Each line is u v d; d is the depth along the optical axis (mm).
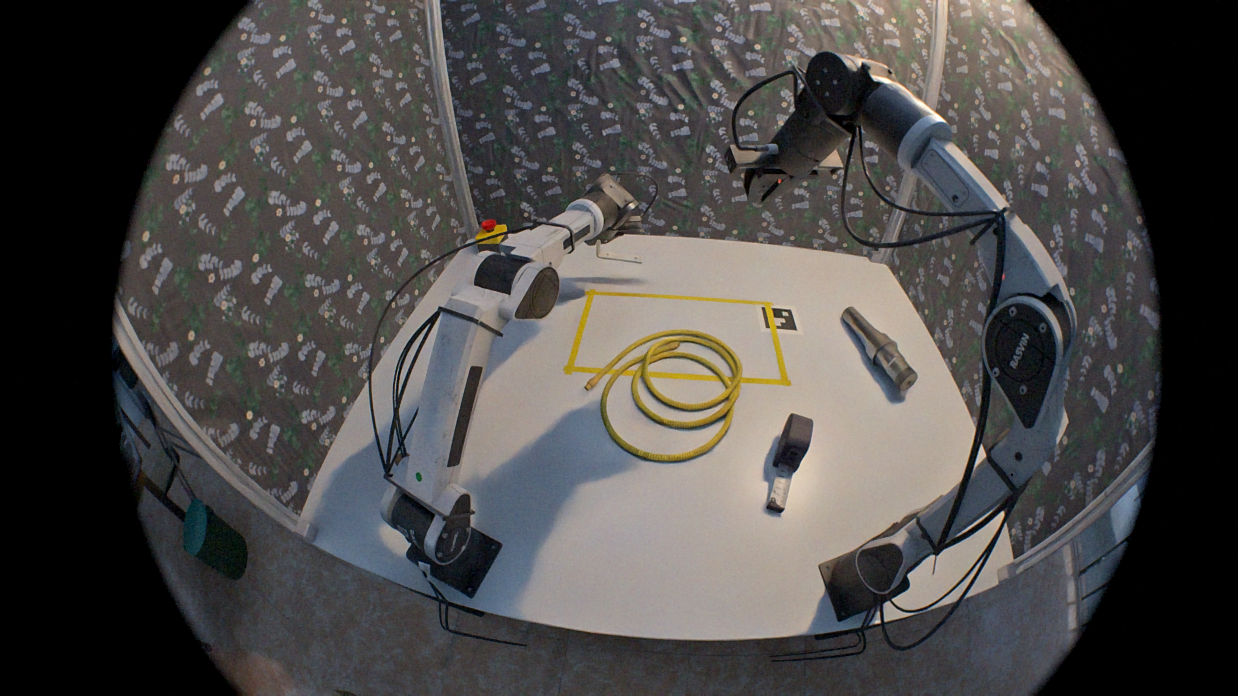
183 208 187
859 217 901
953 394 626
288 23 225
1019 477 167
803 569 432
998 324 166
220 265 287
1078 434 280
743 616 395
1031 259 140
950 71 501
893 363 620
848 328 763
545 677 926
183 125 128
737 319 780
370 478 515
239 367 342
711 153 842
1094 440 239
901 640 908
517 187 946
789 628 378
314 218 469
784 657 954
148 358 149
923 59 546
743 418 609
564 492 521
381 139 592
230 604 738
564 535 476
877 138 234
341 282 565
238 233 311
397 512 340
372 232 633
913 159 211
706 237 1013
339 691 657
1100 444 222
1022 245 145
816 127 291
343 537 437
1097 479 213
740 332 752
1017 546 365
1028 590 836
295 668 686
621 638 1036
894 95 202
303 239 454
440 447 339
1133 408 155
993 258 170
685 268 911
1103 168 165
